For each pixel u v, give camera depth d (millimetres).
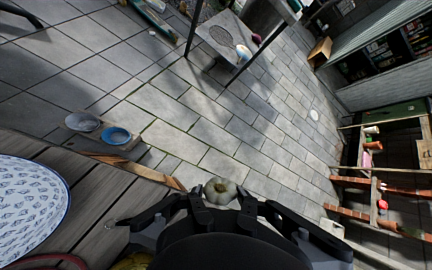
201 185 159
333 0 2135
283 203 1339
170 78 1009
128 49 904
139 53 933
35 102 661
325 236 65
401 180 1603
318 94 2097
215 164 1061
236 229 67
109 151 763
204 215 75
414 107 1631
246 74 1407
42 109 668
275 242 61
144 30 981
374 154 1983
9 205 181
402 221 1400
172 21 1099
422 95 1871
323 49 1962
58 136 677
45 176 196
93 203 229
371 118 1941
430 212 1314
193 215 79
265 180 1277
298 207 1432
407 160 1681
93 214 227
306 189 1548
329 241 61
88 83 775
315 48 2133
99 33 840
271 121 1466
